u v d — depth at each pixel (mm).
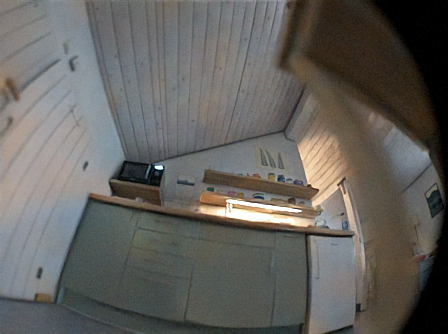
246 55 1458
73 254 1161
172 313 977
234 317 949
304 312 906
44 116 777
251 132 2517
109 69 1214
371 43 213
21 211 713
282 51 380
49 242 944
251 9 1042
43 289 879
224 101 1886
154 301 1017
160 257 1177
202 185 2169
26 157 712
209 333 946
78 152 1158
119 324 970
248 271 1113
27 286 721
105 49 1070
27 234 758
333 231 1187
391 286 74
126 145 1942
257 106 2106
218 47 1329
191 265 1148
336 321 786
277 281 1059
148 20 990
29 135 705
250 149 2500
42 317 602
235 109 2038
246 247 1206
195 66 1439
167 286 1072
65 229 1139
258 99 2005
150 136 1960
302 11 259
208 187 1980
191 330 962
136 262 1154
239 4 995
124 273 1111
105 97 1385
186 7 967
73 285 1039
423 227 1196
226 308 986
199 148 2425
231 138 2479
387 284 81
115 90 1385
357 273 1612
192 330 961
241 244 1219
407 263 67
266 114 2290
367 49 238
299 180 2062
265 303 983
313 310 882
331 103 229
